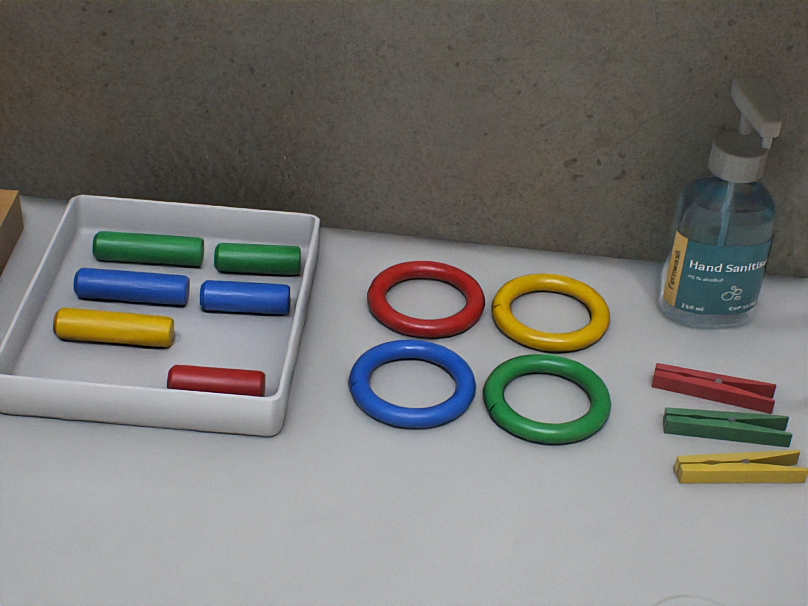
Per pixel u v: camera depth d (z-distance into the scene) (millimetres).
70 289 916
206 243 964
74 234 958
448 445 823
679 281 907
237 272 940
